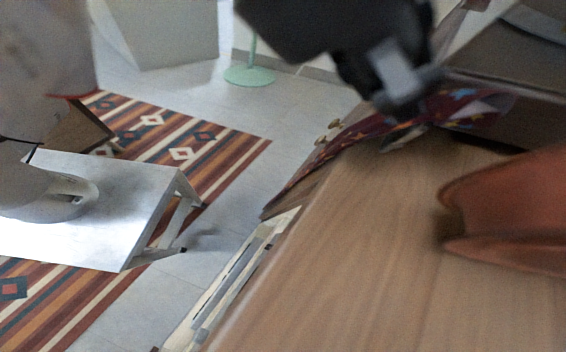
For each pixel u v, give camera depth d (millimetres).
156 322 542
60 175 266
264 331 106
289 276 120
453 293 119
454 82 138
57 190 248
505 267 129
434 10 72
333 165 175
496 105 132
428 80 75
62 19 79
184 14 933
